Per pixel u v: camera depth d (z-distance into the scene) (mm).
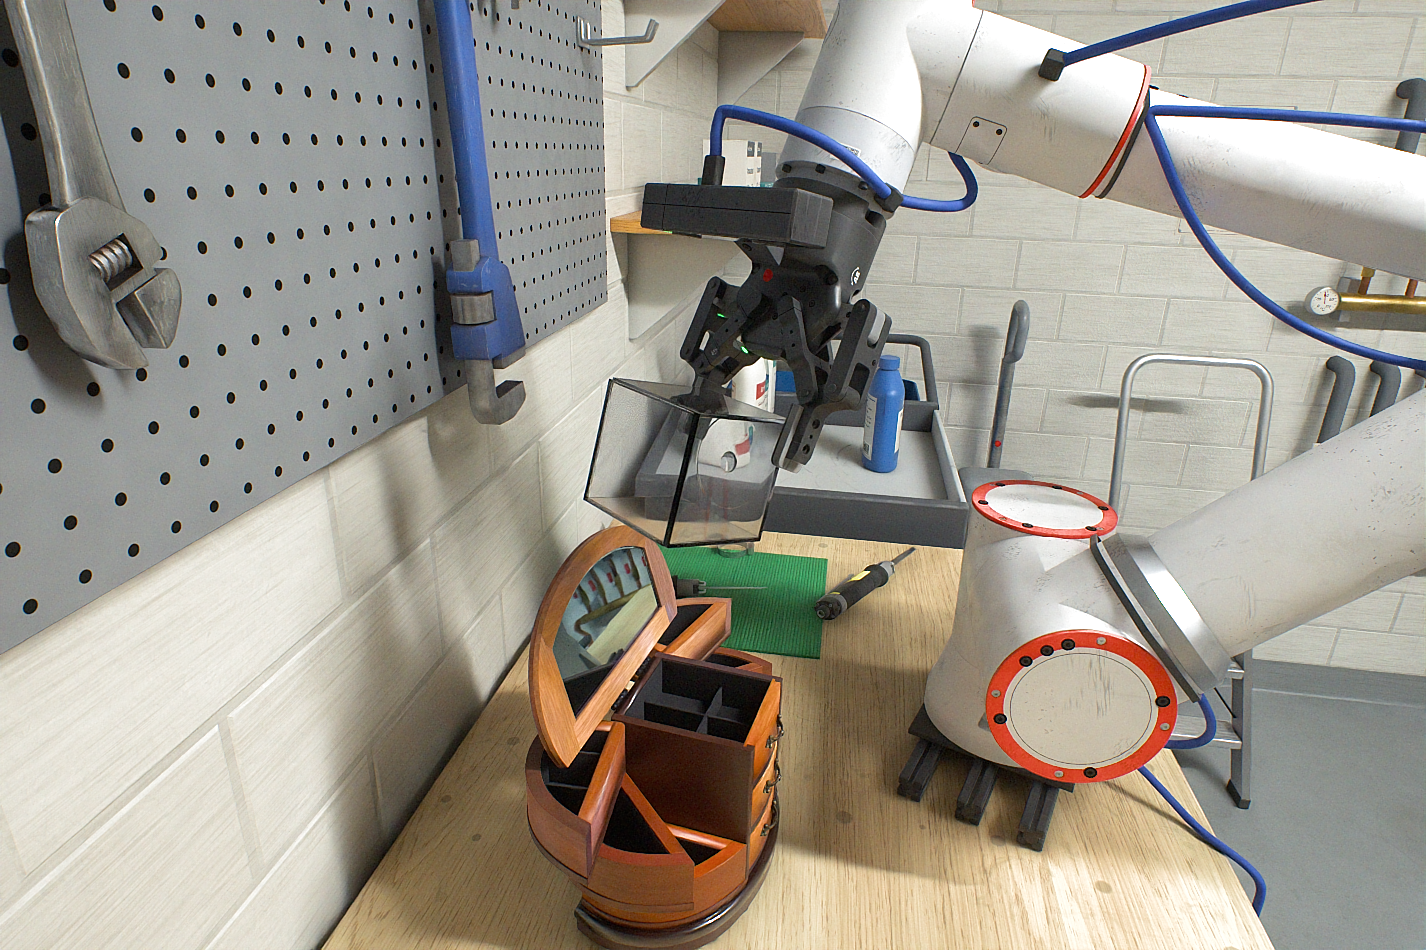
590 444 1138
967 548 714
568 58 875
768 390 1618
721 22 1718
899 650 912
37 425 328
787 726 786
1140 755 538
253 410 448
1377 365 2011
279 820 532
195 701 452
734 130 2077
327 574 562
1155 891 620
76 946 390
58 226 303
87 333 317
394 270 575
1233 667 1920
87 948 396
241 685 487
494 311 645
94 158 319
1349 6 1796
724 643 910
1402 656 2282
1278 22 1826
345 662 592
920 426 1700
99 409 354
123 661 403
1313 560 490
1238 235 1981
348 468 576
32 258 306
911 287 2143
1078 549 629
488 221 637
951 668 742
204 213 403
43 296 309
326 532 557
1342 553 484
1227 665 528
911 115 484
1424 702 2318
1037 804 677
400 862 626
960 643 731
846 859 640
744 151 1156
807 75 2009
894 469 1495
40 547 333
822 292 486
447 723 764
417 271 605
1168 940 581
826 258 478
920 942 574
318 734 566
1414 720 2269
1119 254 2039
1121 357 2123
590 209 988
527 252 807
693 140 1667
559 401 998
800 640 920
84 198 314
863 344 462
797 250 478
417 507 677
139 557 381
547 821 496
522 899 598
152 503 386
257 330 446
